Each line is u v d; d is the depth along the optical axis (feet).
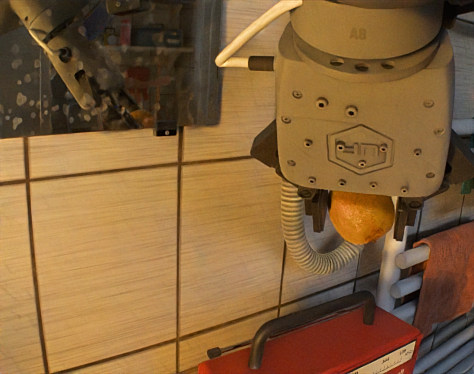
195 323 1.860
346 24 0.642
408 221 1.120
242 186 1.832
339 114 0.820
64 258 1.475
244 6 1.636
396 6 0.362
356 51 0.672
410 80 0.732
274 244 2.010
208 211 1.766
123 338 1.678
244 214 1.872
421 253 2.162
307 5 0.662
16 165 1.314
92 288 1.559
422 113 0.775
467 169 0.942
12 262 1.375
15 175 1.319
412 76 0.727
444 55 0.727
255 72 1.735
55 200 1.415
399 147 0.846
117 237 1.572
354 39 0.657
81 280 1.528
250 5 1.650
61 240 1.456
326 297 2.316
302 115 0.851
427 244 2.237
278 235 2.011
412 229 2.642
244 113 1.752
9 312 1.402
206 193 1.741
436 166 0.866
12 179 1.317
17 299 1.409
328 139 0.880
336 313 1.539
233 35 1.641
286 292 2.133
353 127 0.838
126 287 1.637
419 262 2.178
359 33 0.645
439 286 2.286
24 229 1.376
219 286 1.887
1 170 1.291
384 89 0.755
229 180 1.788
